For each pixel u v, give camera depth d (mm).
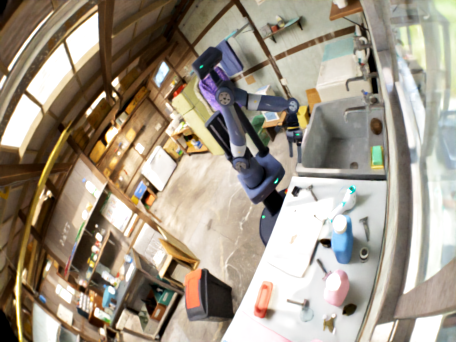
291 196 881
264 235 1487
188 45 2580
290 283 610
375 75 614
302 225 734
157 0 1606
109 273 1639
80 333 1020
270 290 608
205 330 1423
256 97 768
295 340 440
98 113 1844
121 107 2291
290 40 1725
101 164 3924
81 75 1314
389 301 144
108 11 745
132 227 1947
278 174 1030
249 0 1577
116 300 1355
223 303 1377
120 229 1827
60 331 703
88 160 1552
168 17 2262
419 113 146
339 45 1277
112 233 1747
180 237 2801
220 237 2197
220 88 738
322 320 432
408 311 73
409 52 136
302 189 857
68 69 968
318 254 607
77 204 1418
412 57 128
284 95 2392
